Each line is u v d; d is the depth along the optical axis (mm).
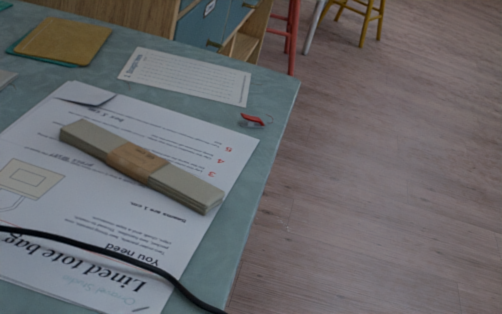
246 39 1993
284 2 3638
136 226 446
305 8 3680
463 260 2006
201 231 469
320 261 1730
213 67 717
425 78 3368
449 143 2740
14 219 403
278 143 626
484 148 2848
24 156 460
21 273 369
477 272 1980
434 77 3442
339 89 2787
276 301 1538
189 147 557
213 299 419
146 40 719
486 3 6236
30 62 583
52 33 642
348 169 2210
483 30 5013
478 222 2249
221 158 562
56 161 470
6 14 655
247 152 586
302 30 3303
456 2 5633
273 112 677
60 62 599
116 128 539
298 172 2069
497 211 2377
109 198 459
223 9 1129
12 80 543
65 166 470
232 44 1436
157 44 720
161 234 449
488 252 2105
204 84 672
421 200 2223
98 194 458
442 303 1782
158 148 538
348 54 3235
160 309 393
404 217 2085
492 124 3159
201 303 402
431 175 2414
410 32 4074
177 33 839
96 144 487
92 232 423
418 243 1988
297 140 2248
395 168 2350
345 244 1838
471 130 2974
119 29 720
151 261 424
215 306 415
